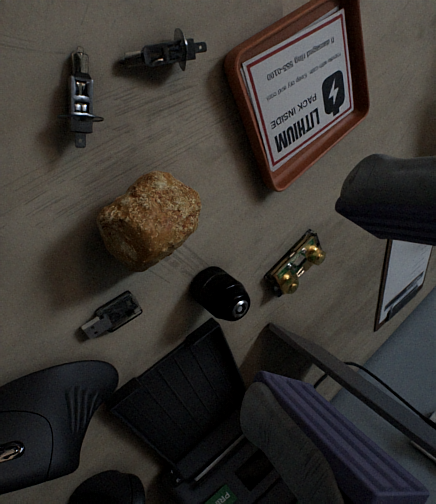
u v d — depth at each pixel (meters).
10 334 0.232
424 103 0.439
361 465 0.052
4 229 0.201
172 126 0.242
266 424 0.067
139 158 0.237
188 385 0.381
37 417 0.233
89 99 0.189
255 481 0.401
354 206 0.071
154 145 0.240
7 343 0.233
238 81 0.241
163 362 0.339
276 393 0.070
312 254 0.399
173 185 0.218
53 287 0.238
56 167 0.206
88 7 0.179
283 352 0.497
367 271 0.554
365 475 0.051
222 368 0.409
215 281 0.305
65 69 0.184
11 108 0.177
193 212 0.221
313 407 0.070
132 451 0.377
